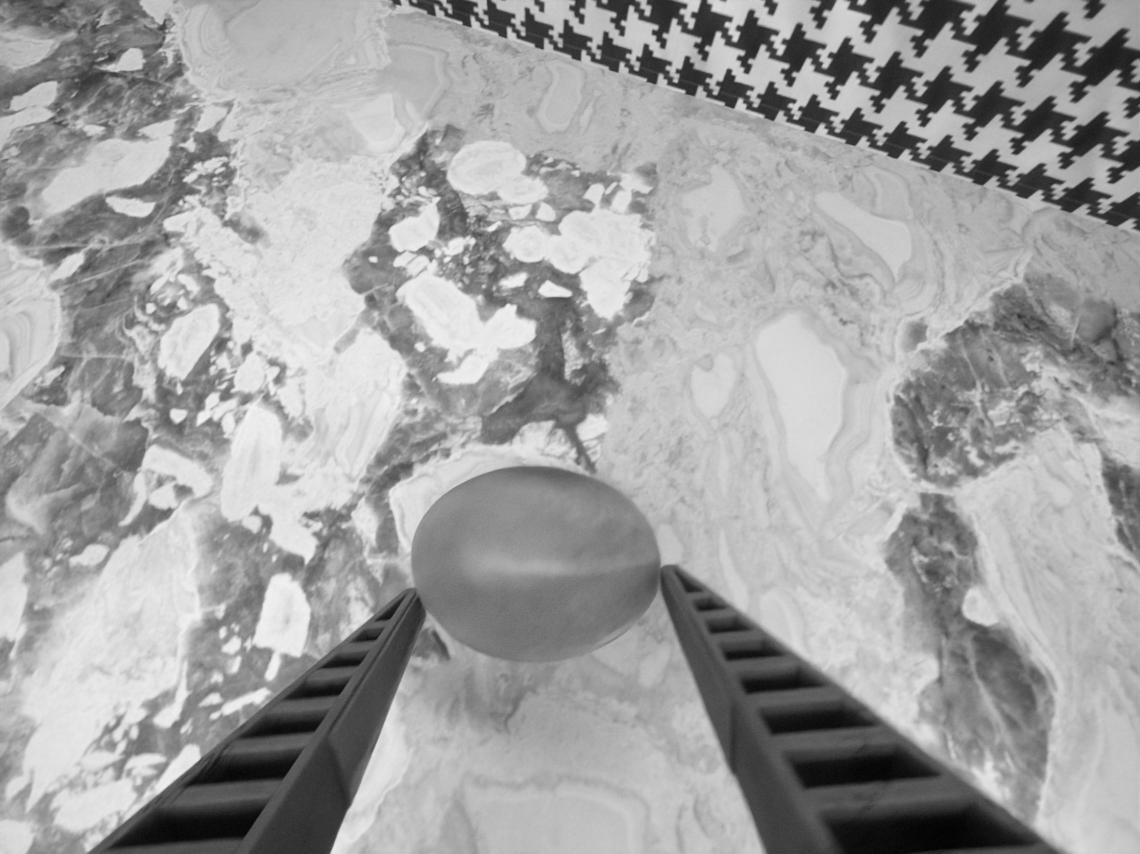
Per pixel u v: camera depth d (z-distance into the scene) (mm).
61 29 282
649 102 284
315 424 200
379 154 258
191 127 258
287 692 93
